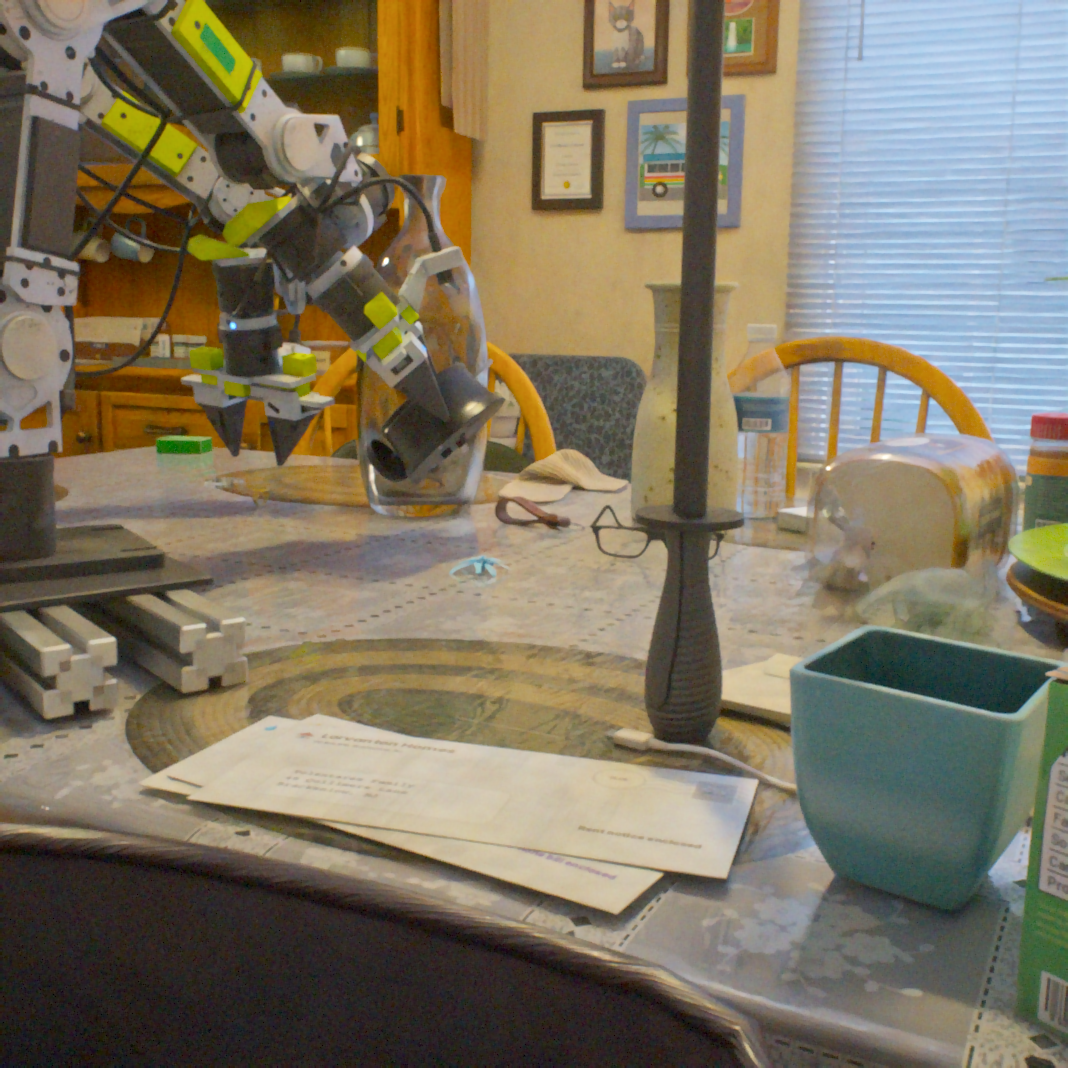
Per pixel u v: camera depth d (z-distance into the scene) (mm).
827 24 2607
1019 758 433
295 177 997
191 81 920
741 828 523
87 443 3108
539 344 3026
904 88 2557
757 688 698
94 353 3316
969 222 2541
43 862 308
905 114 2570
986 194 2527
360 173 1088
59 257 808
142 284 3450
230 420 1344
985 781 432
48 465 792
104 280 3504
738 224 2763
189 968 315
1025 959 394
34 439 796
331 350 3227
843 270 2670
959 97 2518
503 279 3040
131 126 1179
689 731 628
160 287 3426
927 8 2525
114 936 319
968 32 2494
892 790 454
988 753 429
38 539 792
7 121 790
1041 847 386
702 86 584
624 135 2860
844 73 2602
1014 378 2549
